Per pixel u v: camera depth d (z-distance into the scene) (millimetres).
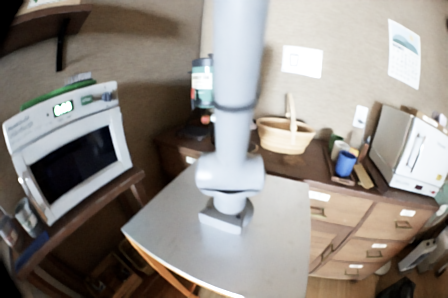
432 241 342
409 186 347
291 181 420
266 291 163
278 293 158
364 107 625
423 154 281
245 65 110
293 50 667
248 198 339
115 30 329
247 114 154
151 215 275
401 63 409
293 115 509
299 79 725
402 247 377
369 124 648
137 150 633
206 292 676
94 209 235
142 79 555
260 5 74
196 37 776
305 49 640
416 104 442
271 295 156
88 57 282
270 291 162
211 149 615
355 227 466
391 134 430
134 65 489
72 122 186
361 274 557
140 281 416
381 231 415
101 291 261
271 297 153
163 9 475
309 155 619
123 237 573
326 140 797
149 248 207
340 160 449
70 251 258
